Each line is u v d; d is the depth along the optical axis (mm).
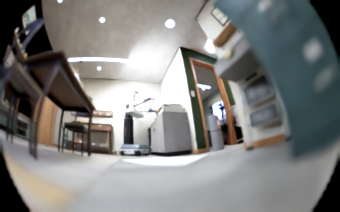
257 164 322
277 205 58
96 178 335
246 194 149
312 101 117
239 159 539
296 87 178
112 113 2998
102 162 831
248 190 162
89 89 2990
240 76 942
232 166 433
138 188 295
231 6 381
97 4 1070
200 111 1986
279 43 209
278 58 232
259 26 271
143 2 1337
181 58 2417
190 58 2480
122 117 3135
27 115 810
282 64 220
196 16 1757
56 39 1253
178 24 1908
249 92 846
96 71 2877
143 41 2255
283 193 74
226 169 411
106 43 2056
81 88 874
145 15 1623
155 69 3289
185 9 1560
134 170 616
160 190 282
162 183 355
